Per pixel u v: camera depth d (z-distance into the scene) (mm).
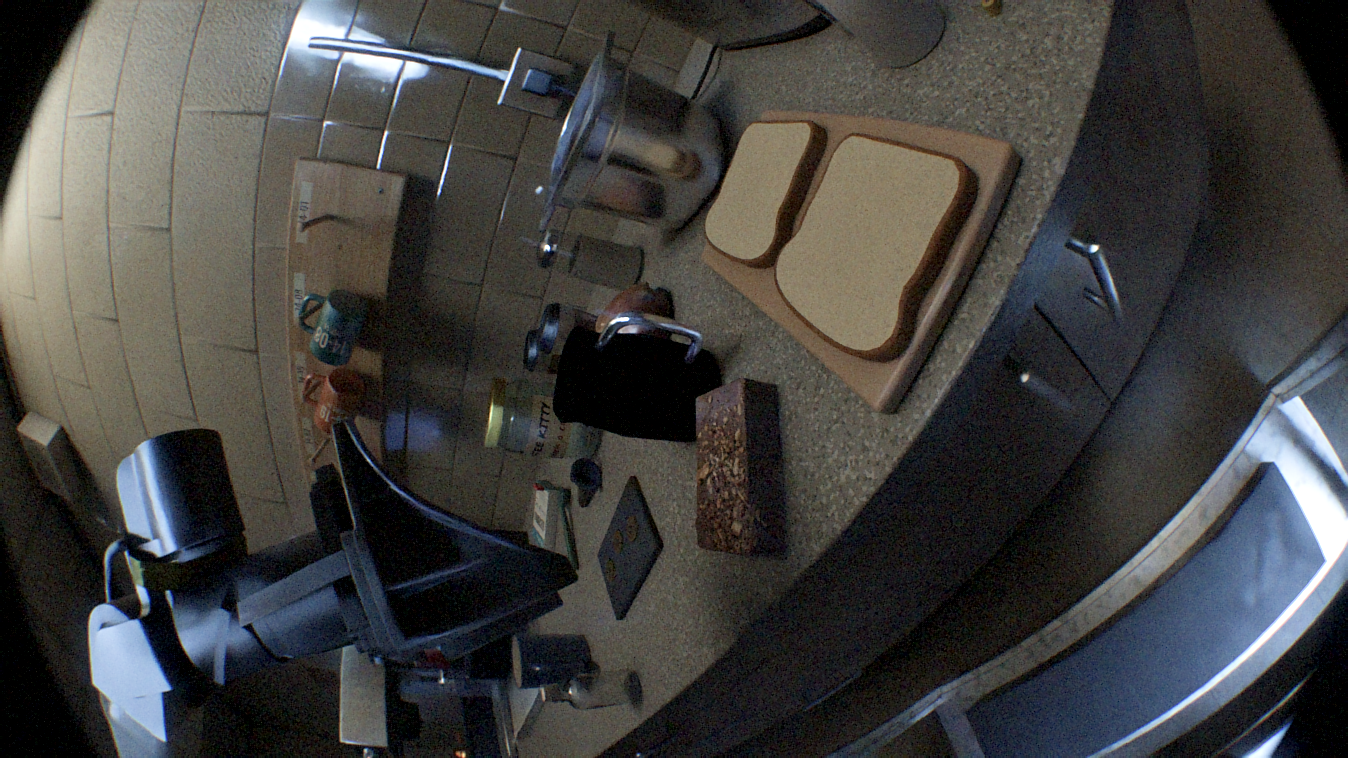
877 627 620
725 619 293
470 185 586
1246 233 307
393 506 153
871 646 730
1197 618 252
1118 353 412
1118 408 614
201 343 499
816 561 235
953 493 371
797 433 268
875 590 461
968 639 809
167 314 431
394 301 638
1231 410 360
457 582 147
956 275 170
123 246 311
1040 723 428
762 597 265
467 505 940
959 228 167
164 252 379
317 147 452
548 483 798
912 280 176
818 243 235
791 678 629
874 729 603
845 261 215
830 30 280
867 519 226
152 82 208
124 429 448
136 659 51
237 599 106
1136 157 205
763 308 294
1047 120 134
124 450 463
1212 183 368
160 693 56
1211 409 406
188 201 369
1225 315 380
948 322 185
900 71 217
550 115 530
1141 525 515
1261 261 279
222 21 240
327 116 432
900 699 911
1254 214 276
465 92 504
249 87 338
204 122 320
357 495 139
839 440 237
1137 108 174
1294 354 211
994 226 164
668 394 327
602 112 325
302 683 1242
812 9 265
